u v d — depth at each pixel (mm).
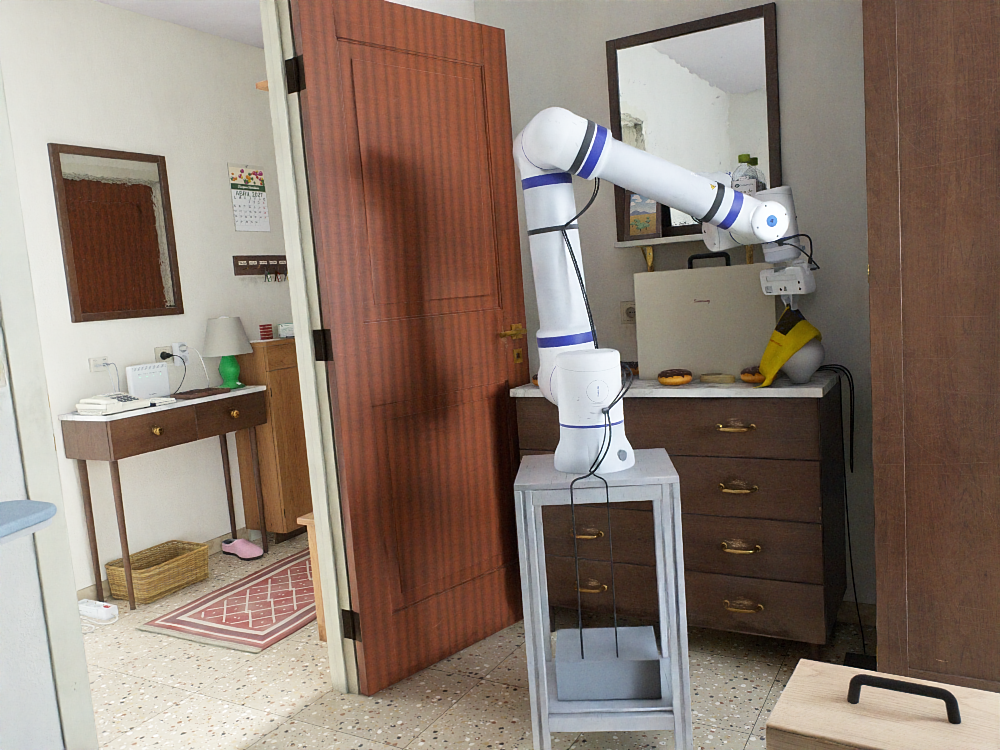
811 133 2516
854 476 2594
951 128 1827
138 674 2674
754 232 2007
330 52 2235
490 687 2407
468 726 2202
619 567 2532
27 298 1566
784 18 2508
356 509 2340
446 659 2612
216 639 2882
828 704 1086
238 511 4075
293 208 2267
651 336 2566
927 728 1014
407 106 2436
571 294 2080
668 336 2539
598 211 2894
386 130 2383
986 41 1773
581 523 2576
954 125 1824
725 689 2293
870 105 1893
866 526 2597
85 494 3301
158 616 3170
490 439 2725
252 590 3361
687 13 2648
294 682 2534
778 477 2252
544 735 1955
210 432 3529
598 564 2567
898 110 1874
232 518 3959
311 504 4110
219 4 3572
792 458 2226
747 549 2324
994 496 1887
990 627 1929
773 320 2378
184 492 3795
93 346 3406
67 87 3316
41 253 3218
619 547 2523
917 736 999
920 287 1902
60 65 3291
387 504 2432
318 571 2781
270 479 3960
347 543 2354
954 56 1806
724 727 2104
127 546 3234
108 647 2910
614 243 2744
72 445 3247
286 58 2219
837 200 2506
